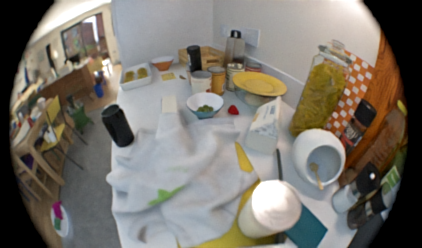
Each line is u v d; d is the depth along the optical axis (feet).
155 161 0.960
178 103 1.778
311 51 1.217
